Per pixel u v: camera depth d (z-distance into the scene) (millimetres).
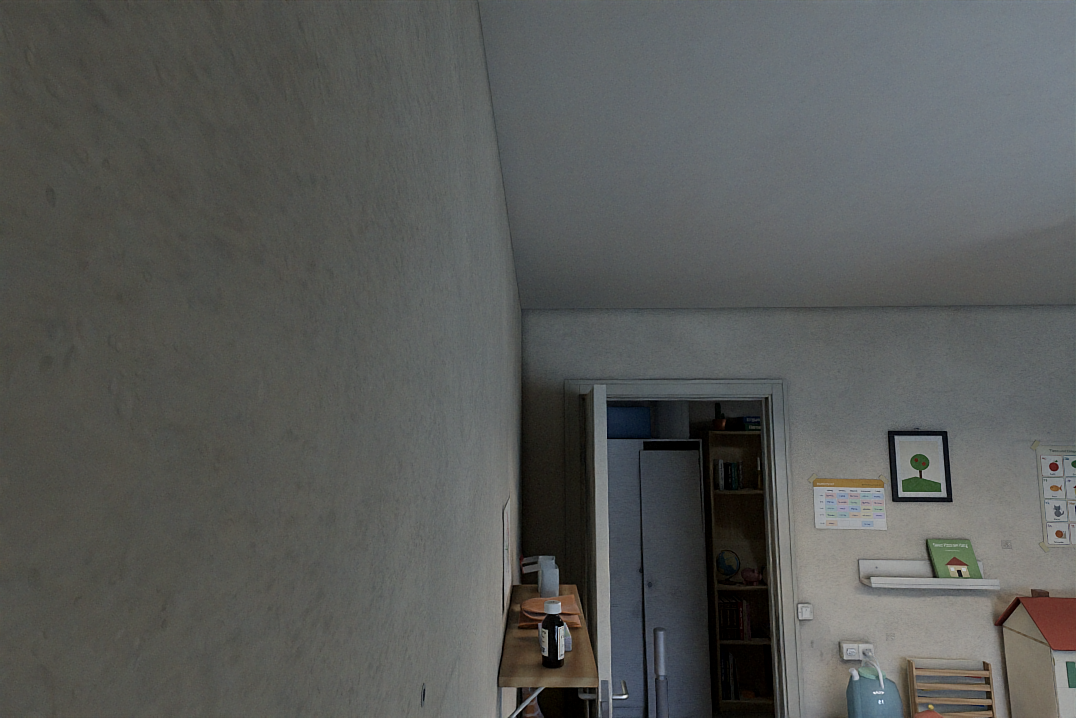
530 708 2085
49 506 103
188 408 142
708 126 1194
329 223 237
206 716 151
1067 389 2873
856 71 1022
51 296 103
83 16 112
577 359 2901
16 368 97
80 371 109
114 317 118
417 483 405
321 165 229
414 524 395
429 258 453
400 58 363
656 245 1945
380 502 311
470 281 725
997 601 2784
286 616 196
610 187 1483
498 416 1219
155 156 131
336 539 244
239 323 166
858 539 2812
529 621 1459
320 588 226
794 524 2820
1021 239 1926
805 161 1353
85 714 112
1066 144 1299
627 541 4369
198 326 146
